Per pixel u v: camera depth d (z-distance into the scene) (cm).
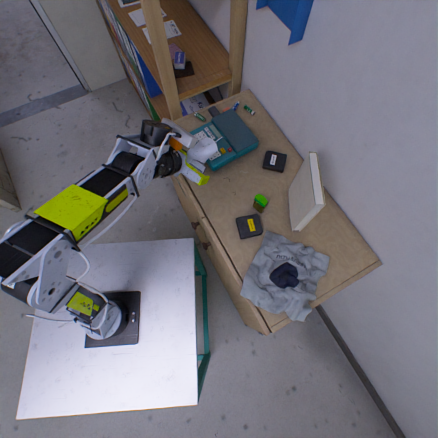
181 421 129.2
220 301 149.2
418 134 50.2
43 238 34.6
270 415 130.2
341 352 140.3
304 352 140.2
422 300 70.0
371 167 64.6
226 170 87.7
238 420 129.5
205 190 85.1
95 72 193.4
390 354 98.5
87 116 195.3
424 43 42.4
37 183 175.3
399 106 51.0
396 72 48.5
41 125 192.2
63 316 72.5
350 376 136.3
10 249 32.7
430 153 49.8
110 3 112.0
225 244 78.7
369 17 48.3
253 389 134.1
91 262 77.8
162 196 172.3
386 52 48.5
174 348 69.8
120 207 169.4
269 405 131.7
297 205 74.0
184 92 94.6
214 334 143.1
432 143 48.6
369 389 130.9
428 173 52.0
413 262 66.6
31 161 181.3
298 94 76.8
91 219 38.7
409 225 62.3
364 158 65.3
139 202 170.7
